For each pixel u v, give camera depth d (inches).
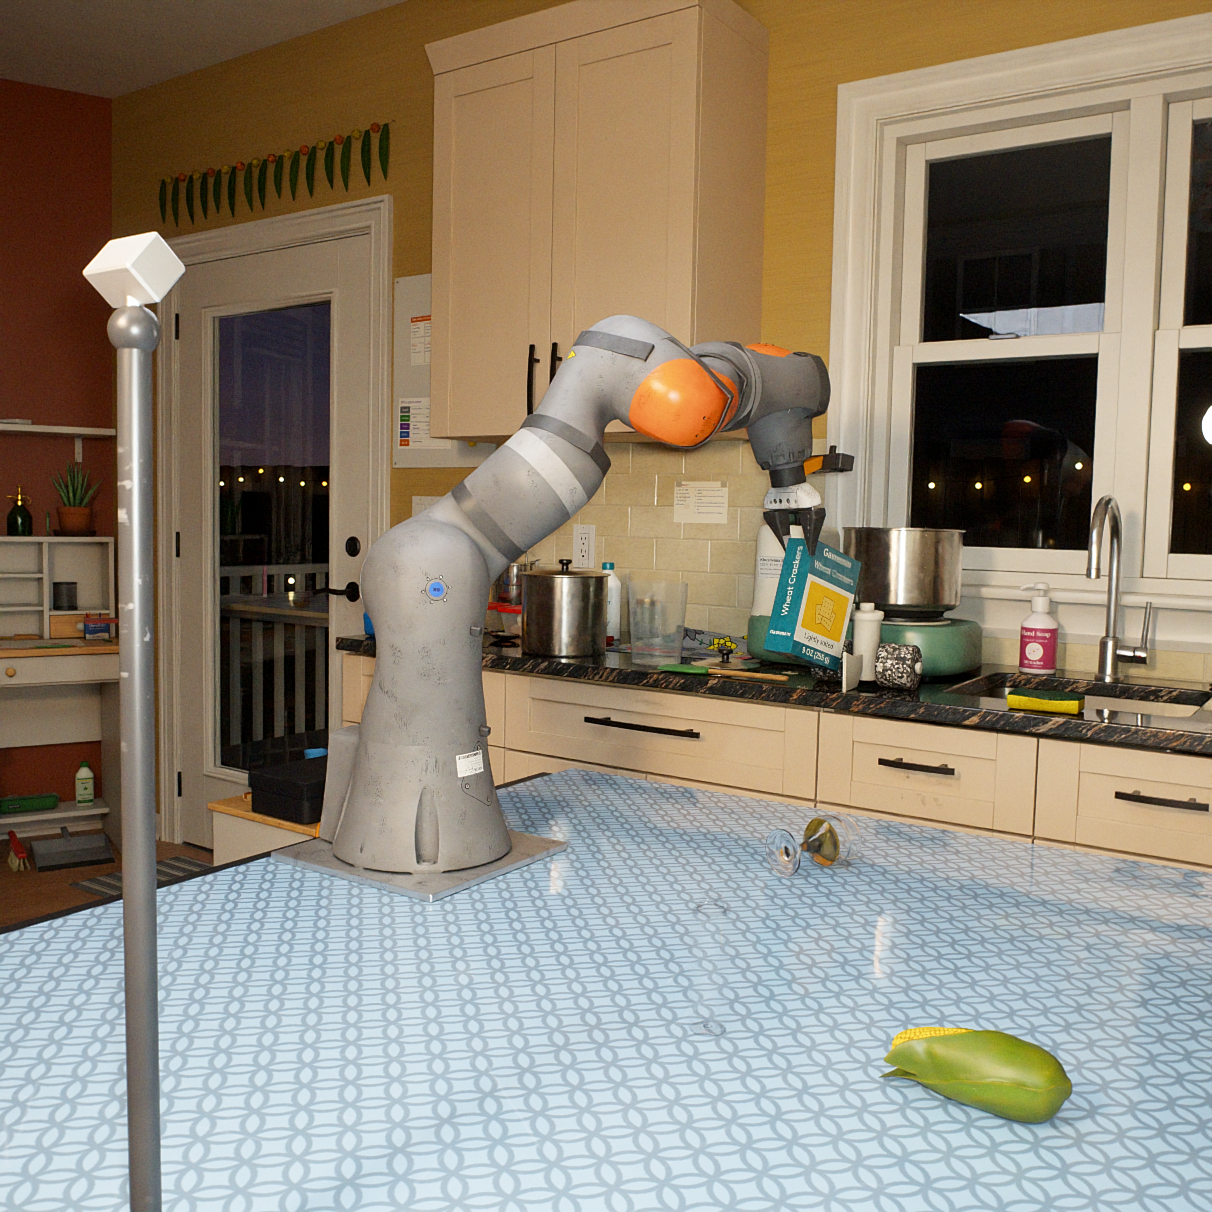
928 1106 36.45
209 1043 39.72
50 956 46.99
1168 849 68.74
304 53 142.11
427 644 57.27
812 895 56.98
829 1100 36.75
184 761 162.91
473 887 57.15
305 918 52.24
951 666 86.59
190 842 163.08
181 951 47.94
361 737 60.42
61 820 168.57
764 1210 30.76
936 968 47.87
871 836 67.86
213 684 159.20
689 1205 30.93
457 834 58.63
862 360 102.61
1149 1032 42.01
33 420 163.20
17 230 160.26
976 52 96.10
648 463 116.29
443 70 112.38
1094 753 70.91
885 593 88.26
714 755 86.61
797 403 72.23
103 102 164.84
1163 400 91.12
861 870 61.21
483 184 110.69
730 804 74.83
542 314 107.04
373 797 58.91
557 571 96.81
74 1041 39.56
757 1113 35.86
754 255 106.79
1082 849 71.58
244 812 114.77
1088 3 90.91
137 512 24.57
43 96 160.65
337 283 140.75
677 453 114.32
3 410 161.07
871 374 102.76
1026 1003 44.47
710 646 104.04
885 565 88.15
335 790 62.95
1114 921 53.89
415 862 57.68
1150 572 92.29
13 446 162.09
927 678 87.31
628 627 118.63
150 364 24.62
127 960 25.30
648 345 61.16
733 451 110.79
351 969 46.53
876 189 101.60
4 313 160.20
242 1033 40.56
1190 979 47.03
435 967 46.95
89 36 143.22
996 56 94.35
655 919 53.15
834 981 46.35
